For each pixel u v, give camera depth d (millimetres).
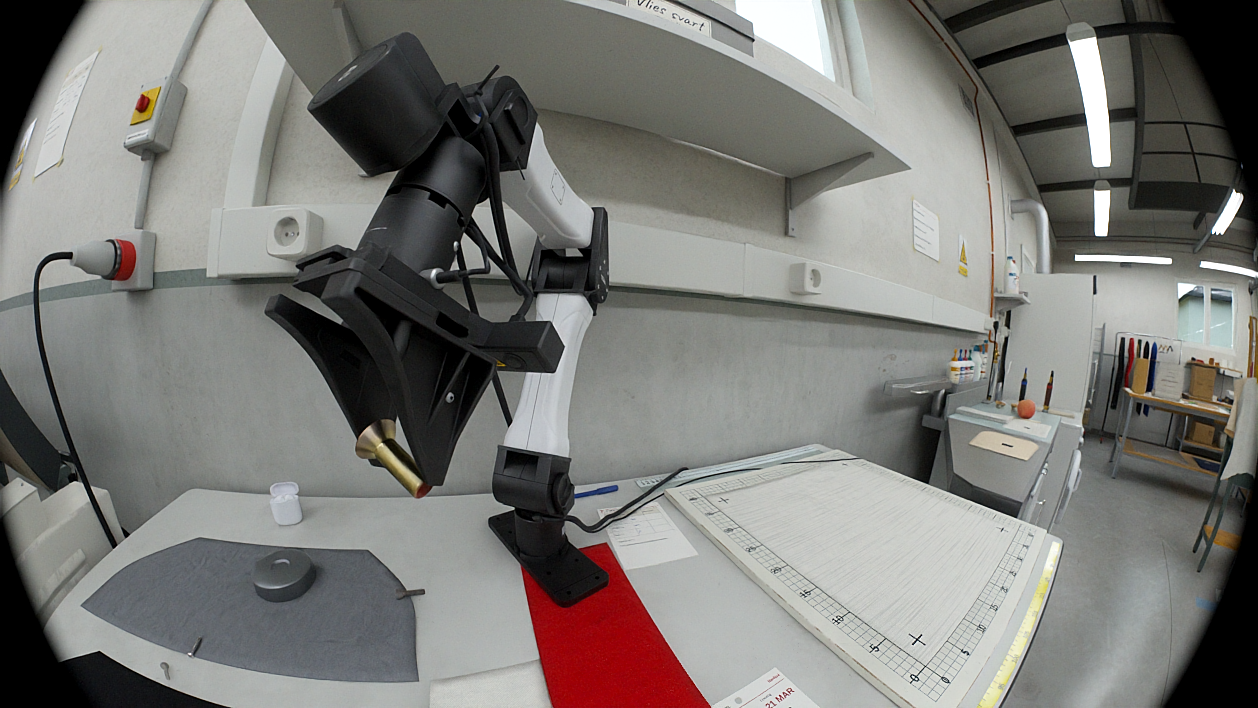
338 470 466
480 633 268
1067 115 1273
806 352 817
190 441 345
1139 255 1617
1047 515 1003
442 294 171
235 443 386
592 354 612
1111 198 1793
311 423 443
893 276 956
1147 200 1296
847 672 216
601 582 348
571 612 310
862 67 865
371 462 185
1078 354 1183
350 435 471
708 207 663
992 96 1411
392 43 117
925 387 907
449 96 164
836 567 354
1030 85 1268
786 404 811
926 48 1048
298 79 351
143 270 262
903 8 965
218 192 329
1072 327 1219
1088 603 604
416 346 158
